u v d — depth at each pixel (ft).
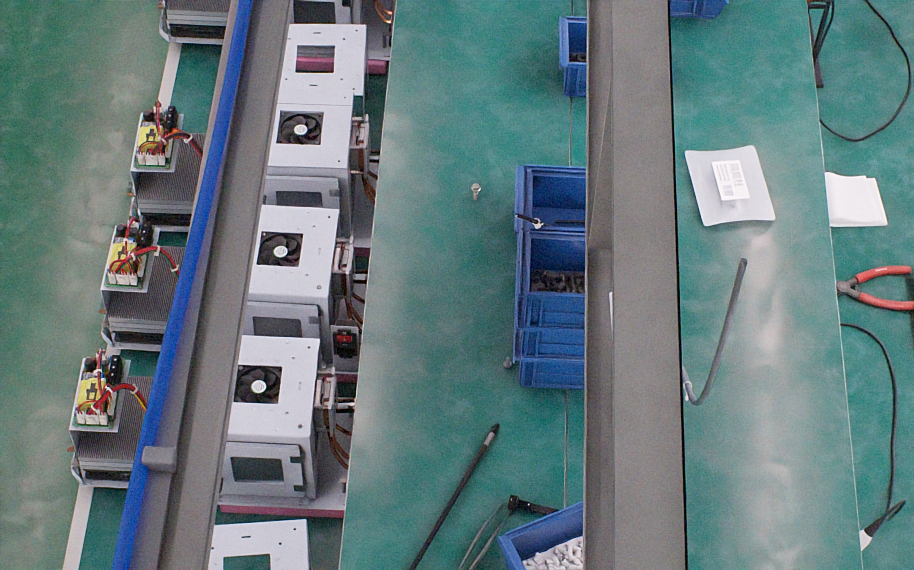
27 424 10.502
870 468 7.442
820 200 6.869
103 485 7.199
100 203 11.536
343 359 7.489
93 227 11.415
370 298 6.532
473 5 7.468
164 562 3.286
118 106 12.054
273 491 7.091
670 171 4.609
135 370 7.649
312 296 7.167
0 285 11.116
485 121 7.073
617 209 4.528
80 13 12.586
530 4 7.480
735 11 7.487
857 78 8.808
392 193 6.837
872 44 8.955
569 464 6.124
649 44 4.886
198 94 8.632
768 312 6.538
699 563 5.904
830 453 6.176
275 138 7.677
